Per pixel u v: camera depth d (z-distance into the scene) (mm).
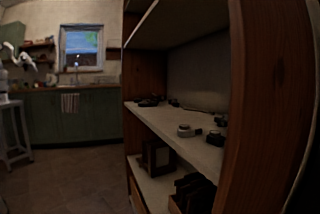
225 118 449
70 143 1998
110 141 2226
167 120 464
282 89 157
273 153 174
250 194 171
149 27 512
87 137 2028
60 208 883
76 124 1948
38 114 1715
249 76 126
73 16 2105
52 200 943
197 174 497
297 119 197
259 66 130
